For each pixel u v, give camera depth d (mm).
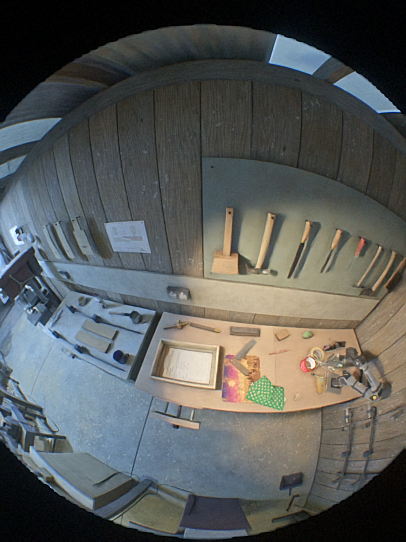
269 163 450
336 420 770
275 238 667
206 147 464
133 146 472
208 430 1113
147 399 1342
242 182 528
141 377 837
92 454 640
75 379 1343
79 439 735
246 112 331
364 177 341
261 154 446
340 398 607
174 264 921
